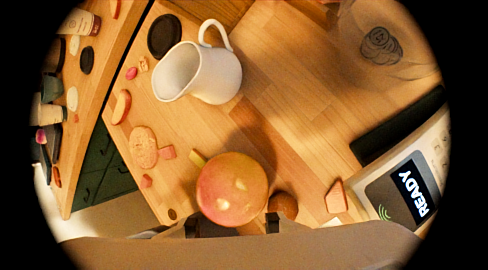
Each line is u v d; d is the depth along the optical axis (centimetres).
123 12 41.4
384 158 14.0
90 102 53.6
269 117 26.6
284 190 26.7
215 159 22.9
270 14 24.9
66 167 73.3
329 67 22.2
